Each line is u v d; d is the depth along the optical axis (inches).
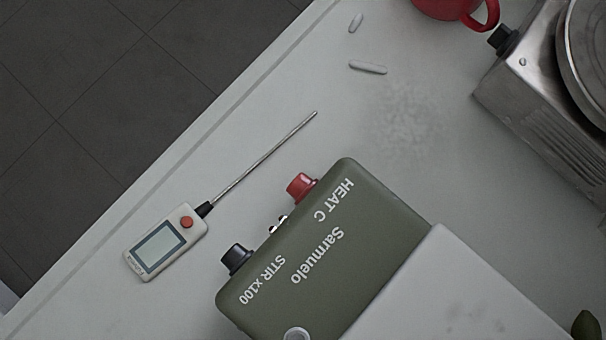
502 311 17.01
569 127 19.93
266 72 24.11
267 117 23.57
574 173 21.40
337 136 23.35
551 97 20.00
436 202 22.49
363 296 18.35
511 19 25.30
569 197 22.54
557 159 21.93
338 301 18.29
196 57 62.87
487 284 17.32
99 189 57.98
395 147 23.23
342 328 17.99
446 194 22.60
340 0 25.38
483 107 23.85
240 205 22.39
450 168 22.96
